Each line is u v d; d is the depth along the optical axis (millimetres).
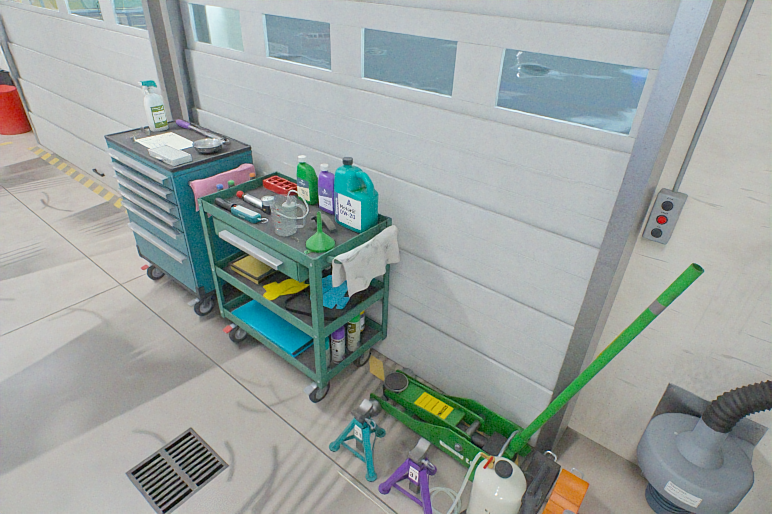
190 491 1889
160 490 1868
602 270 1540
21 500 1813
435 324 2215
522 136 1615
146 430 2098
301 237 1975
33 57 4281
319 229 1876
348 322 2220
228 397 2271
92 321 2699
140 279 3062
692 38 1149
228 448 2037
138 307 2820
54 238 3454
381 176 2085
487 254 1884
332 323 2001
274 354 2529
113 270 3136
